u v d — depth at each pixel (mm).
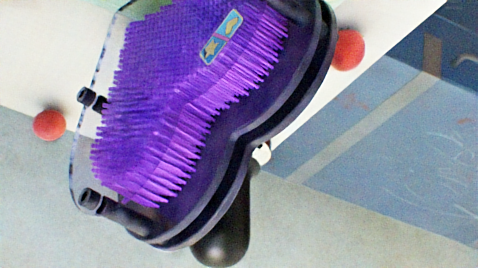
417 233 2024
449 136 1510
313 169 1670
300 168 1674
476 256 2072
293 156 1643
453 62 1397
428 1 502
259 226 1856
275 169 1694
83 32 572
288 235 1876
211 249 591
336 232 1931
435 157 1573
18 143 1702
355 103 1469
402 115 1478
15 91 644
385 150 1578
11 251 1612
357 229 1958
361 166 1638
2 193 1649
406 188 1682
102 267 1675
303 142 1596
